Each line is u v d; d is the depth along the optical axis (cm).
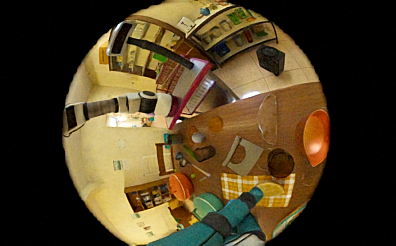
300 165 10.1
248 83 80.7
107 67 70.2
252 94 78.9
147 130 205.7
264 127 20.5
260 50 39.7
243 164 26.0
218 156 36.0
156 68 130.5
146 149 196.0
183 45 65.9
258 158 22.1
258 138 23.1
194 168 49.4
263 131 20.6
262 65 57.5
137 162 171.0
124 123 462.5
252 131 24.9
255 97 23.3
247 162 25.0
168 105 42.1
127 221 81.7
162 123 325.8
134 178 154.0
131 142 168.9
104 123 119.3
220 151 35.3
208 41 65.3
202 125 44.4
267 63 49.1
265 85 64.5
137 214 117.1
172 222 179.9
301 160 10.2
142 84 172.0
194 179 49.3
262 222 12.6
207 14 23.6
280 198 12.1
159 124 363.7
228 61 97.7
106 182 94.4
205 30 60.4
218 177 35.2
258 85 71.2
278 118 17.6
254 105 23.9
